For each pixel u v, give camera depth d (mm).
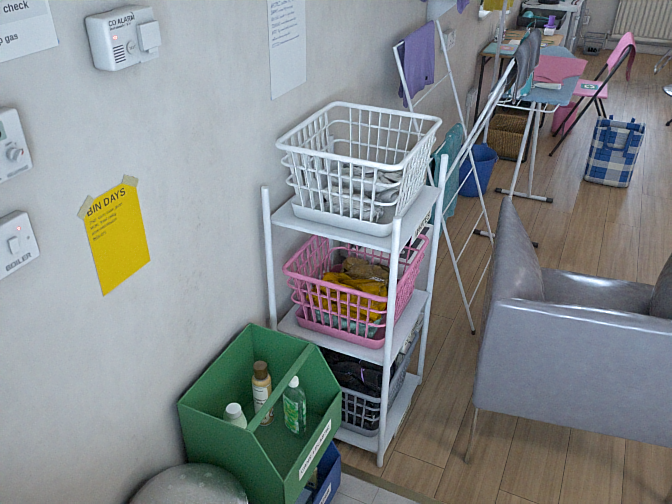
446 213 2759
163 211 1337
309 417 1867
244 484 1584
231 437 1495
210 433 1528
